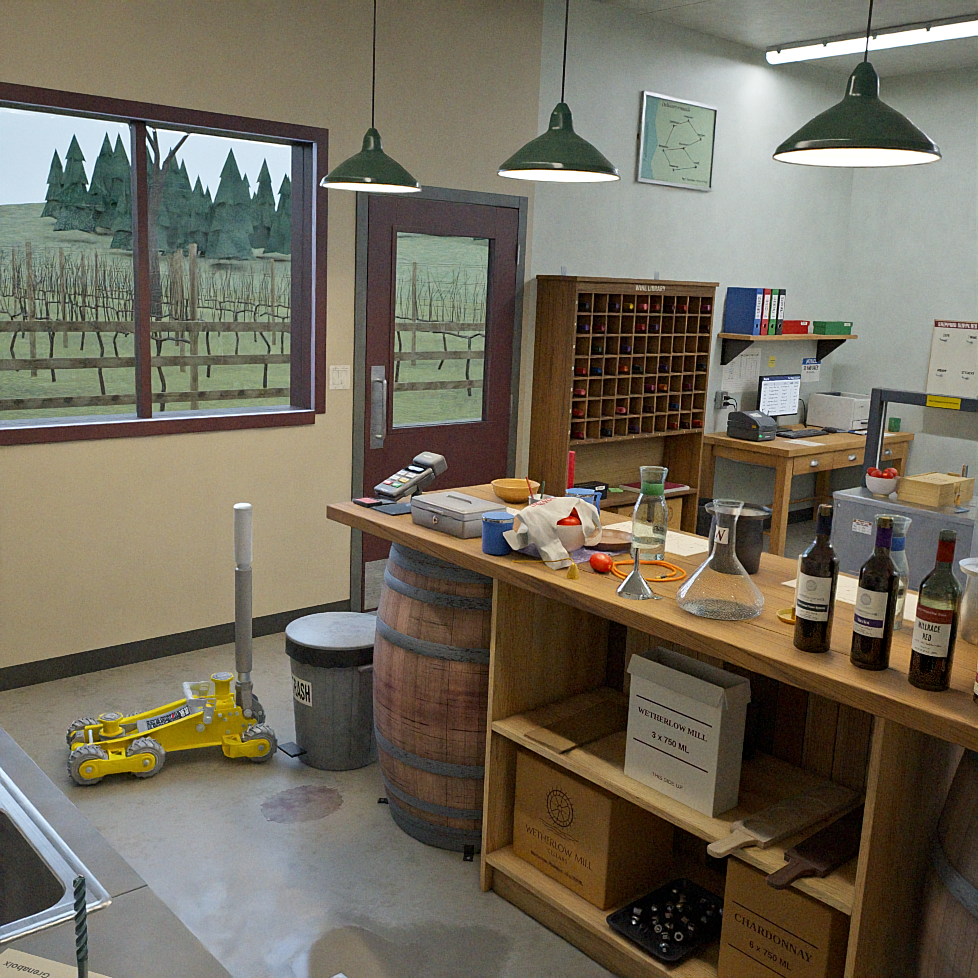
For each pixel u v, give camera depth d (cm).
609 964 268.5
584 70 573.4
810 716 266.3
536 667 298.1
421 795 317.3
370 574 536.1
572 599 252.7
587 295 568.3
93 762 349.0
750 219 692.3
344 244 493.7
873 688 196.8
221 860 311.0
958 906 194.3
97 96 408.2
